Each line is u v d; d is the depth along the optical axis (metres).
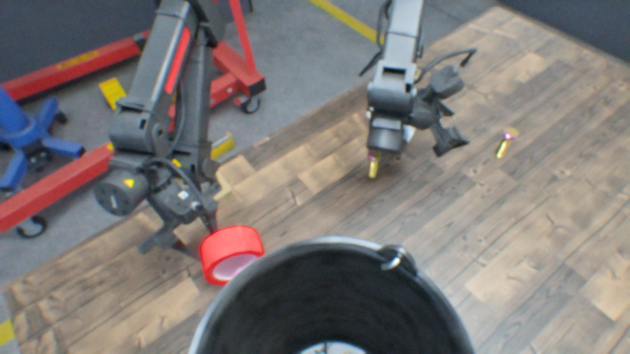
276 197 0.883
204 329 0.459
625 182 0.863
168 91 0.643
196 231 0.841
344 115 1.025
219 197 0.875
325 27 2.527
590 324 0.692
